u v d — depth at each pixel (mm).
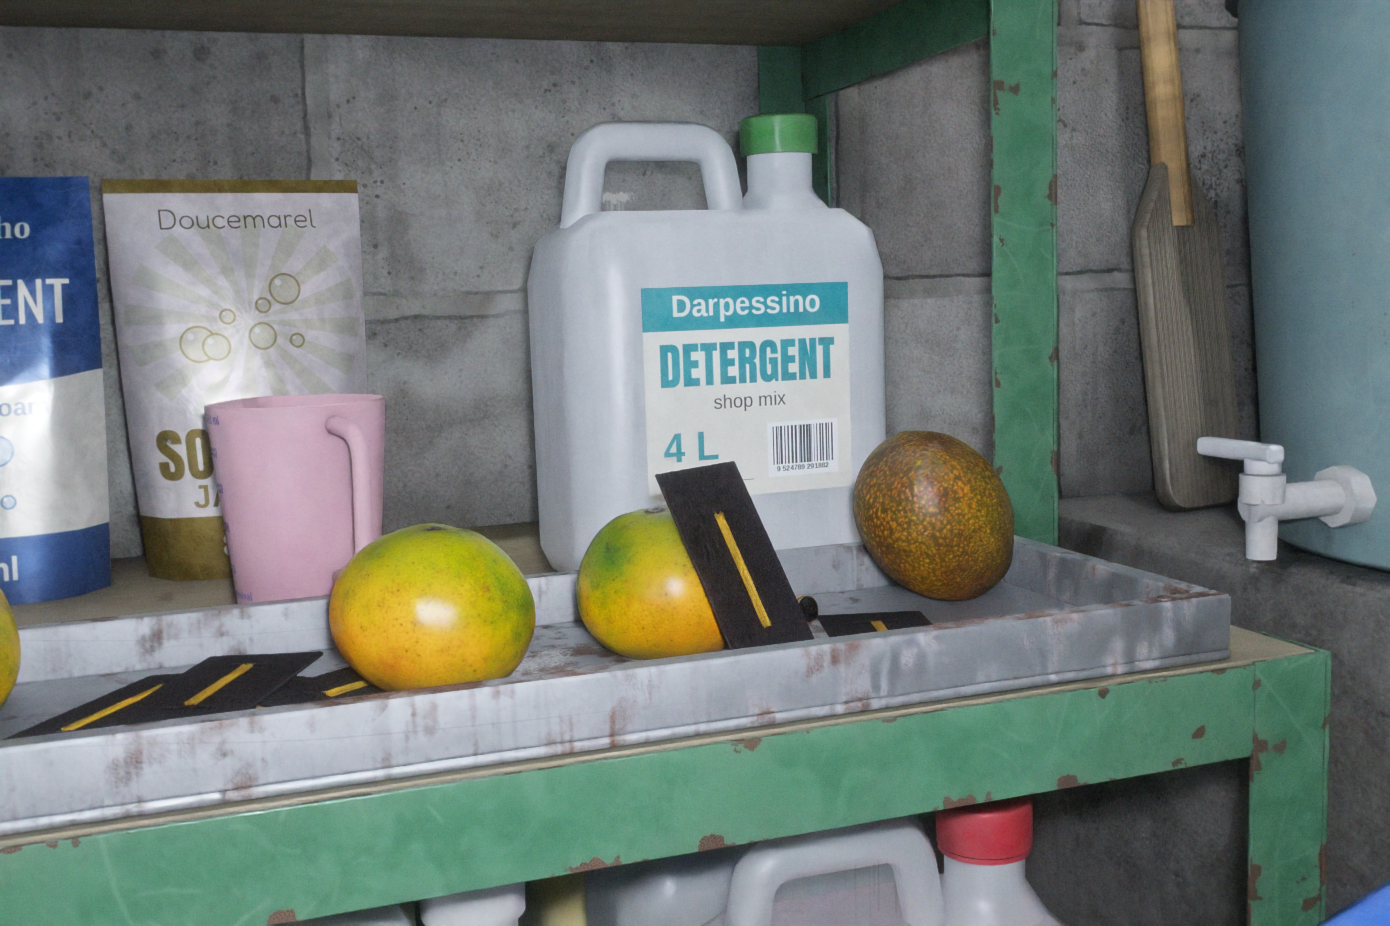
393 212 958
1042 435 754
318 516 690
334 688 540
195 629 604
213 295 821
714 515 569
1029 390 748
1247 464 802
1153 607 556
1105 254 1151
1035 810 1141
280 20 867
